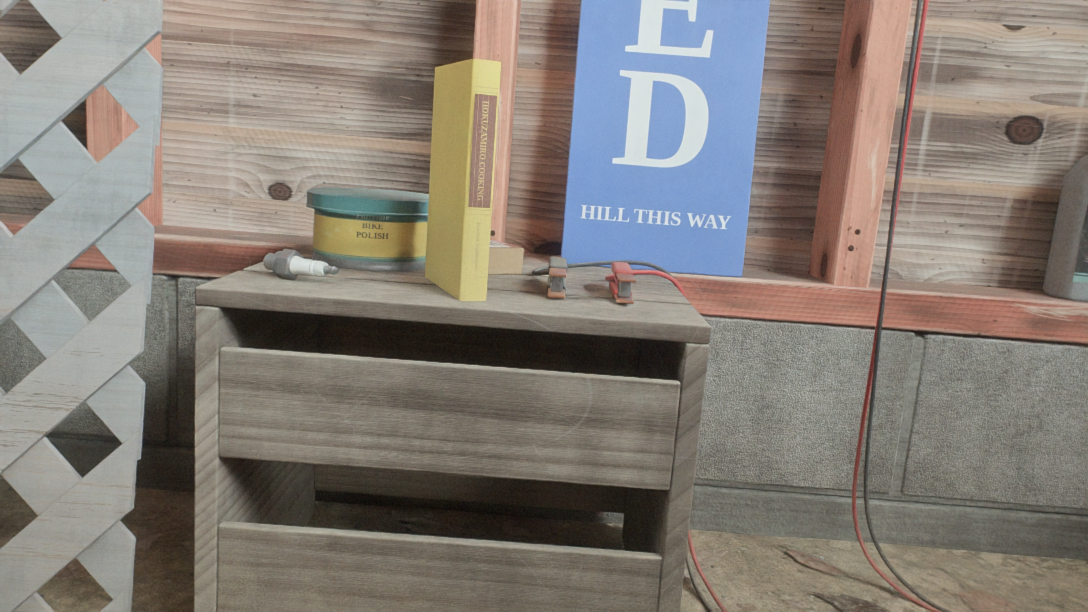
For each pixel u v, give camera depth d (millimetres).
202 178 1012
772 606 824
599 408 636
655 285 801
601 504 936
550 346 904
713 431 965
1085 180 931
